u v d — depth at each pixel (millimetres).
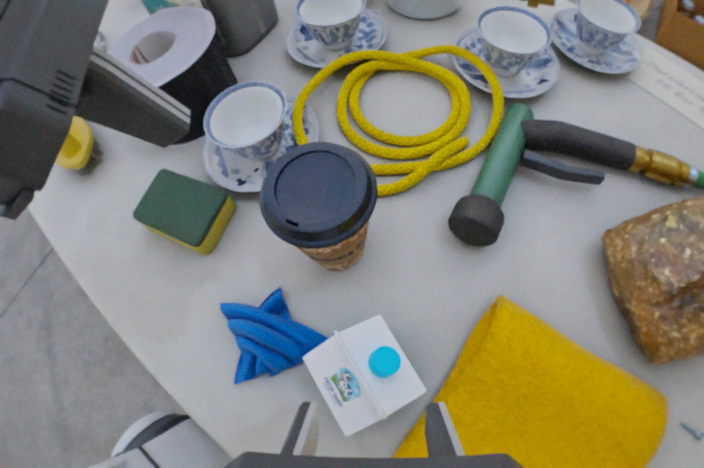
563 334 312
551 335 281
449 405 284
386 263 355
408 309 336
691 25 1210
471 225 316
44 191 437
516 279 337
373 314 338
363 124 407
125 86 138
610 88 414
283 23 509
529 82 418
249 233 381
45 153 98
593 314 315
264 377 324
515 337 275
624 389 252
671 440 261
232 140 397
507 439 268
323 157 270
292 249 369
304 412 169
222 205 365
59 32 102
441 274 346
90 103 138
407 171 383
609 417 244
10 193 100
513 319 284
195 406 317
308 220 254
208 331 345
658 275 258
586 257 337
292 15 514
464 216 317
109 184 427
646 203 351
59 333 1128
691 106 393
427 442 167
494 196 330
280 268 363
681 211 275
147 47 393
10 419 1013
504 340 276
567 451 256
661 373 285
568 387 257
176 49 363
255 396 318
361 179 258
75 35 107
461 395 284
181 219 358
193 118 408
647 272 267
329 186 261
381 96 434
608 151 348
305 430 152
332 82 450
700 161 363
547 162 350
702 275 240
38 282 1216
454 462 112
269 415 310
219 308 353
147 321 354
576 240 345
